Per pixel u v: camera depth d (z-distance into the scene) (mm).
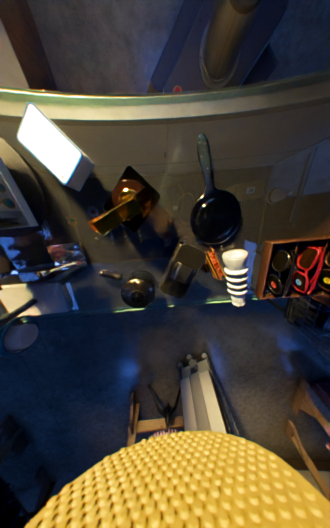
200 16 731
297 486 54
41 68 854
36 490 2709
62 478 2678
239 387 2172
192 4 793
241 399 2274
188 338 1778
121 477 64
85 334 1662
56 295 425
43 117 276
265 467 60
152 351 1824
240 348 1886
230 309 1650
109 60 924
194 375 1589
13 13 761
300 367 2061
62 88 955
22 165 315
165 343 1787
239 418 2446
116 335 1696
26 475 2539
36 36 868
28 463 2441
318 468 2846
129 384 2018
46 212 355
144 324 1661
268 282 454
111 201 300
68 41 901
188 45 753
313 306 797
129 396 2108
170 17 889
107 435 2392
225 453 68
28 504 2817
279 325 1772
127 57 923
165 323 1673
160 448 77
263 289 440
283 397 2290
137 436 2464
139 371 1940
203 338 1792
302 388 2120
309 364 2044
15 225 326
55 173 285
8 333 289
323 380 2149
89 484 65
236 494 51
